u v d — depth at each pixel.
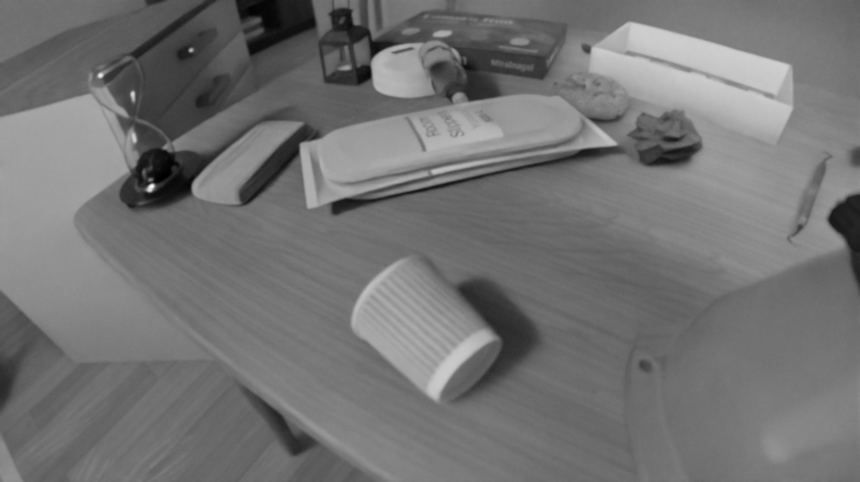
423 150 0.372
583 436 0.224
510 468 0.216
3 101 0.576
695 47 0.553
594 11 1.127
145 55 0.698
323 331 0.287
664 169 0.393
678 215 0.345
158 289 0.325
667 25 1.033
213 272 0.334
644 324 0.272
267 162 0.415
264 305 0.306
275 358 0.274
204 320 0.299
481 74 0.571
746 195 0.360
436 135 0.380
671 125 0.376
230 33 1.112
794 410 0.144
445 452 0.225
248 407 1.019
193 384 1.070
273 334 0.288
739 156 0.408
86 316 0.970
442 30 0.629
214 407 1.020
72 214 0.744
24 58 0.854
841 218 0.147
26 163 0.649
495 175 0.398
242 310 0.304
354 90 0.560
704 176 0.383
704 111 0.457
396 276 0.236
